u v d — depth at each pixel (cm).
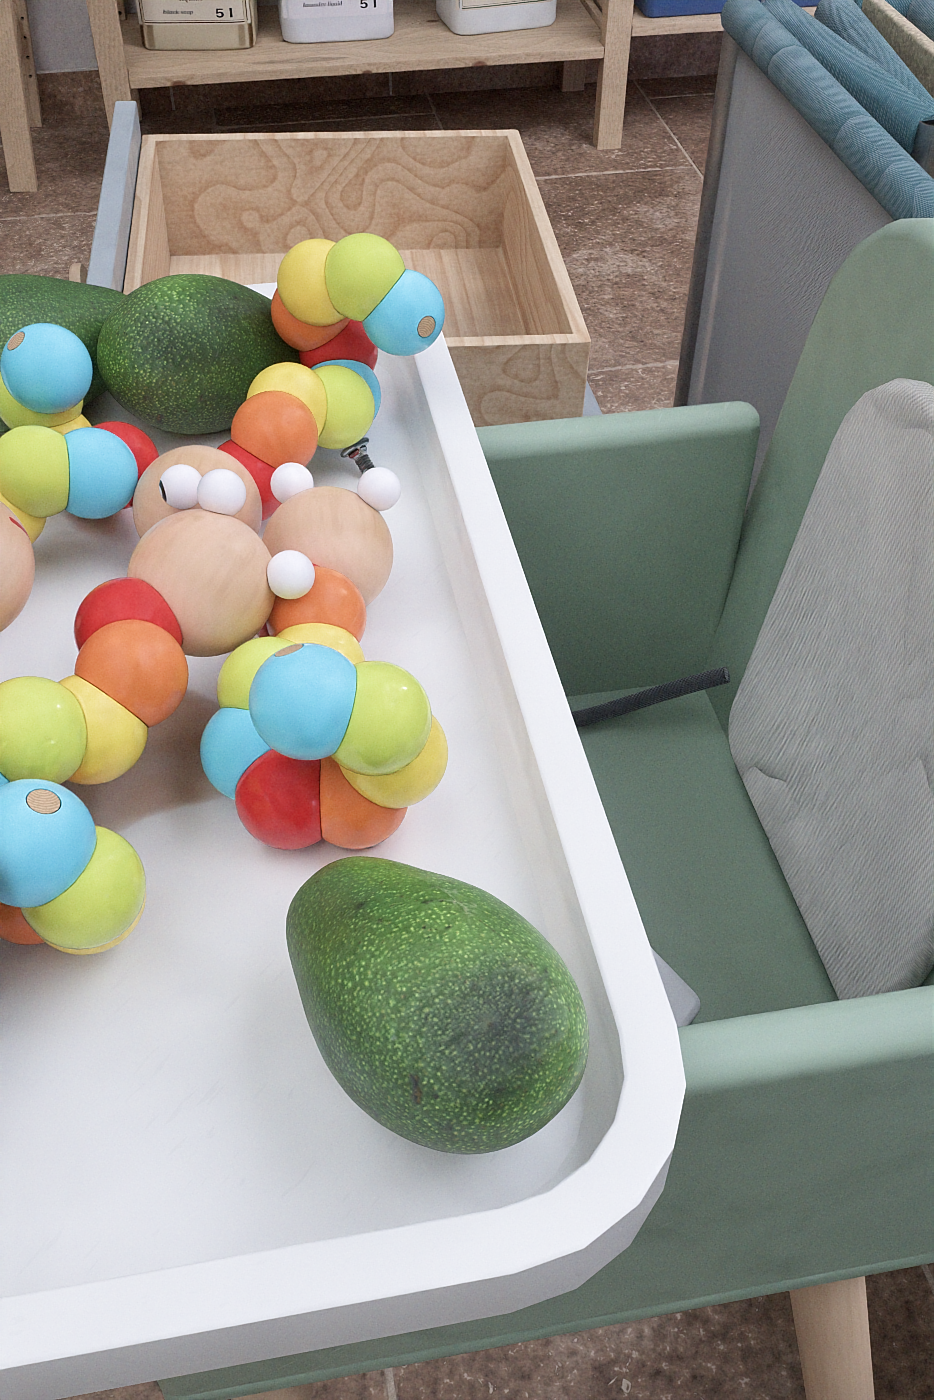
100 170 233.8
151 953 35.5
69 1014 34.2
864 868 50.2
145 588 37.1
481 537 44.6
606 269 210.1
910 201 81.4
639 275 208.8
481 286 107.7
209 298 48.7
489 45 228.9
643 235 218.1
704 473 58.4
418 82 256.5
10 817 30.4
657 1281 44.6
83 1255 29.9
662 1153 29.6
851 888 51.2
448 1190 31.0
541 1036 28.1
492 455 55.8
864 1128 39.2
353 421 48.2
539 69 259.0
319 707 33.2
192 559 37.2
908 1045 36.4
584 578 61.4
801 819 55.0
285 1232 30.3
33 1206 30.7
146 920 36.2
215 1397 44.7
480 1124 27.9
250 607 38.0
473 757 40.5
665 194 228.6
